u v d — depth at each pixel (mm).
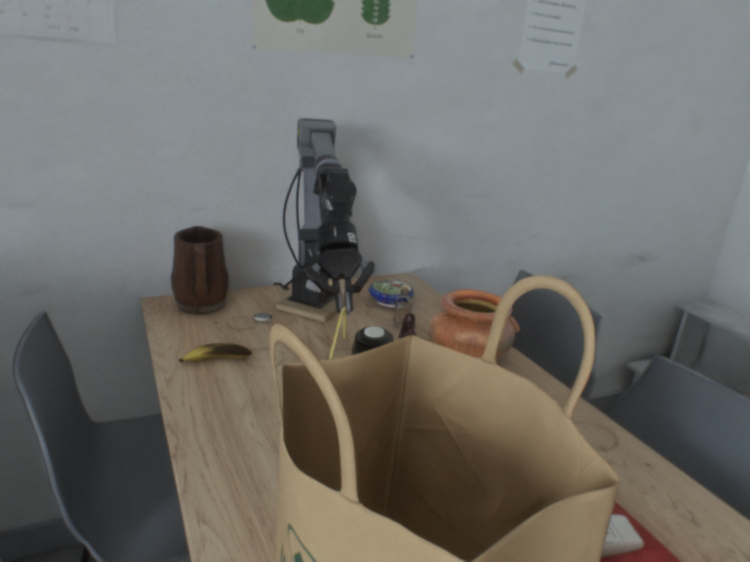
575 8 1637
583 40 1691
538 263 1951
